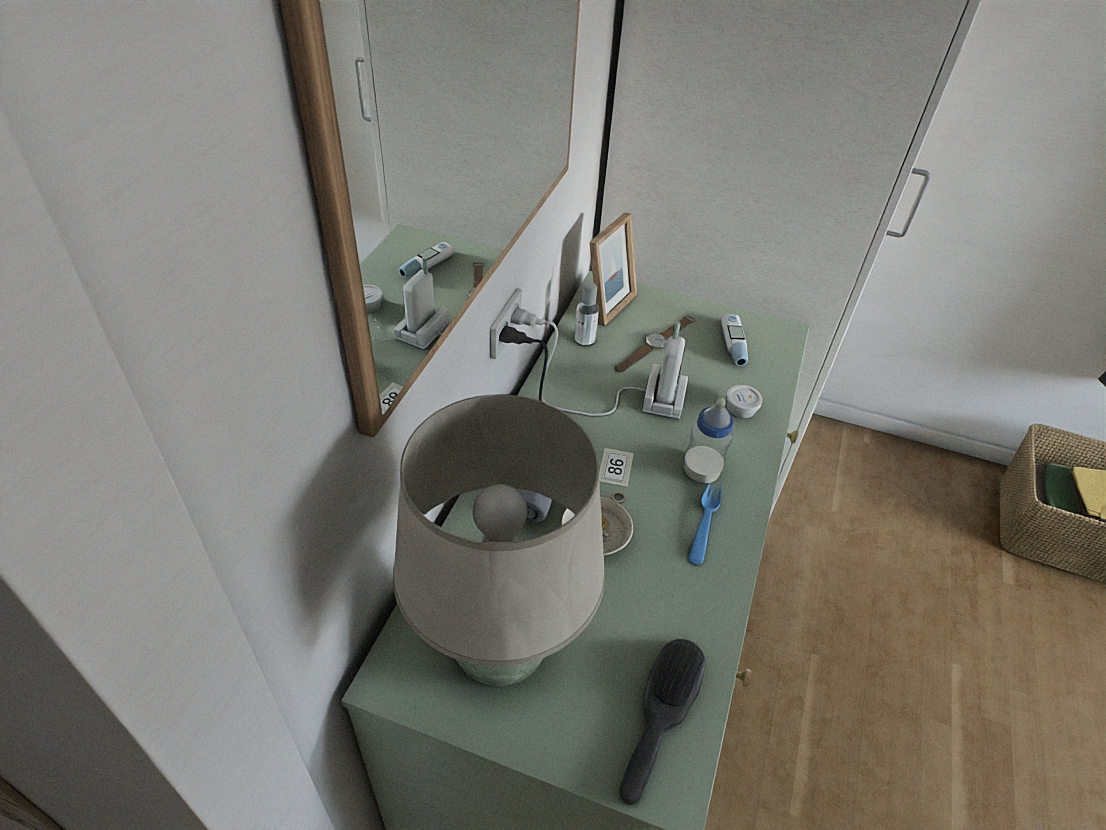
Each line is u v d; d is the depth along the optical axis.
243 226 0.588
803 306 1.637
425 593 0.815
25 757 0.831
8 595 0.452
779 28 1.303
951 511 2.304
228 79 0.531
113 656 0.539
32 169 0.414
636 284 1.665
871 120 1.349
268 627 0.803
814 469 2.395
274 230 0.626
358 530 0.951
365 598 1.035
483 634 0.816
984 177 1.917
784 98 1.374
